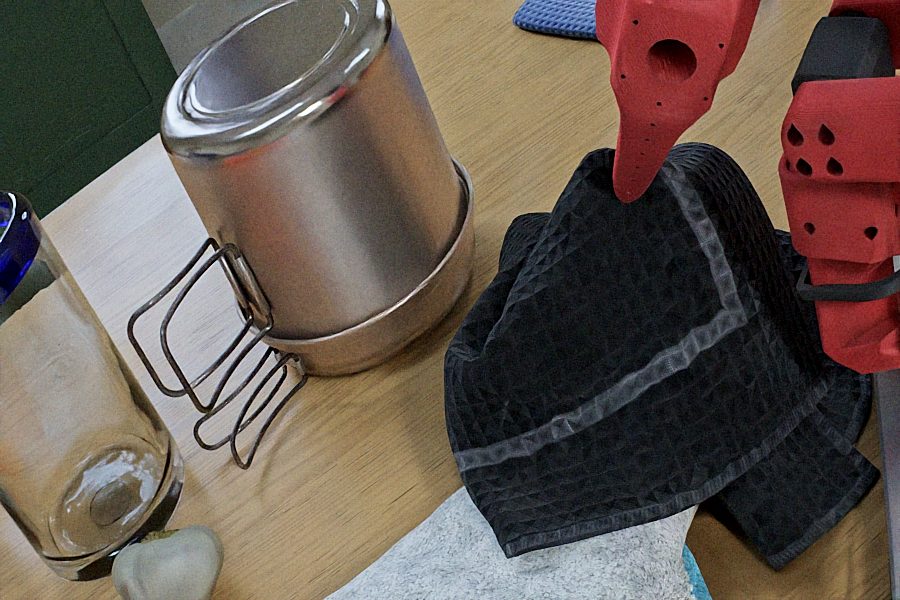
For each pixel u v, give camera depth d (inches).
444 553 16.05
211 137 19.14
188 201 29.21
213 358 24.11
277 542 19.71
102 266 28.73
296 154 19.00
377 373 21.76
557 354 15.87
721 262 15.96
